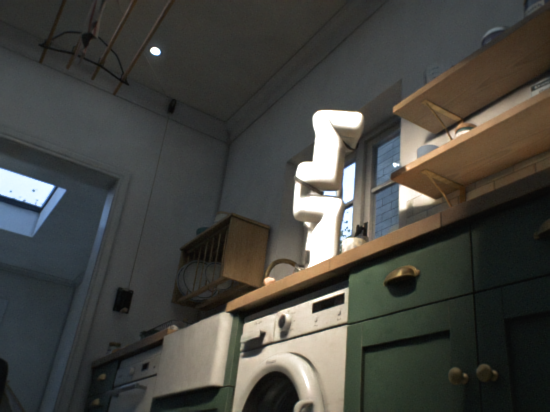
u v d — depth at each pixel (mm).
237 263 3192
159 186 4052
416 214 2310
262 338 1861
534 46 1891
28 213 6624
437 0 2692
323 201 1922
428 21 2696
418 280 1306
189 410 2122
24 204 6614
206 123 4401
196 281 3655
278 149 3667
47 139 3747
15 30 3788
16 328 7389
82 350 3413
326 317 1592
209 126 4416
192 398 2132
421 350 1246
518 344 1055
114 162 3934
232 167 4275
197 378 2077
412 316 1287
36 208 6667
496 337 1087
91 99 4003
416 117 2273
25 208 6617
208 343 2089
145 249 3841
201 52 3754
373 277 1446
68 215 5897
